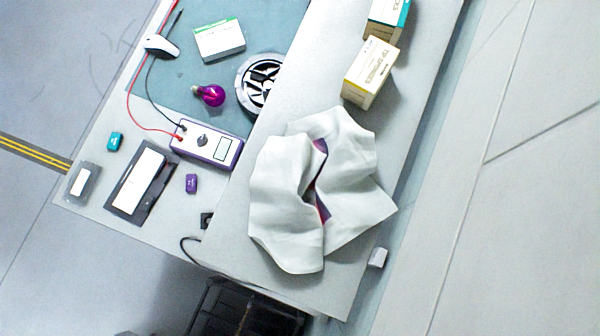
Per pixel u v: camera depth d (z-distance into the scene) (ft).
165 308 6.140
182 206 3.515
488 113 1.283
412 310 1.252
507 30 1.445
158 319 6.106
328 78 2.226
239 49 3.787
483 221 0.987
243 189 2.091
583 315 0.540
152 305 6.148
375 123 2.174
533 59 1.086
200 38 3.739
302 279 1.999
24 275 6.222
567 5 1.004
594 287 0.541
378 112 2.187
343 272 2.008
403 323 1.289
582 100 0.758
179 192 3.540
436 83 2.565
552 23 1.054
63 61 6.979
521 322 0.671
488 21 1.803
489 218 0.959
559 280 0.617
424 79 2.231
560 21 1.008
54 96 6.842
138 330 6.070
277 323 5.987
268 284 1.992
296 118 2.176
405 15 2.093
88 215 3.490
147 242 3.447
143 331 6.068
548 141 0.824
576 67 0.832
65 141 6.678
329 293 1.986
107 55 7.011
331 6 2.321
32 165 6.587
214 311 6.014
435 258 1.232
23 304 6.132
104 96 6.851
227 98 3.722
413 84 2.224
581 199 0.643
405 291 1.409
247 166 2.117
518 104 1.064
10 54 6.997
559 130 0.798
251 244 2.033
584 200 0.635
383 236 2.264
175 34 3.854
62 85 6.886
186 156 3.609
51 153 6.628
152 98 3.715
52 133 6.705
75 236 6.354
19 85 6.878
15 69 6.939
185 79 3.758
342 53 2.259
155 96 3.719
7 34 7.076
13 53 7.001
